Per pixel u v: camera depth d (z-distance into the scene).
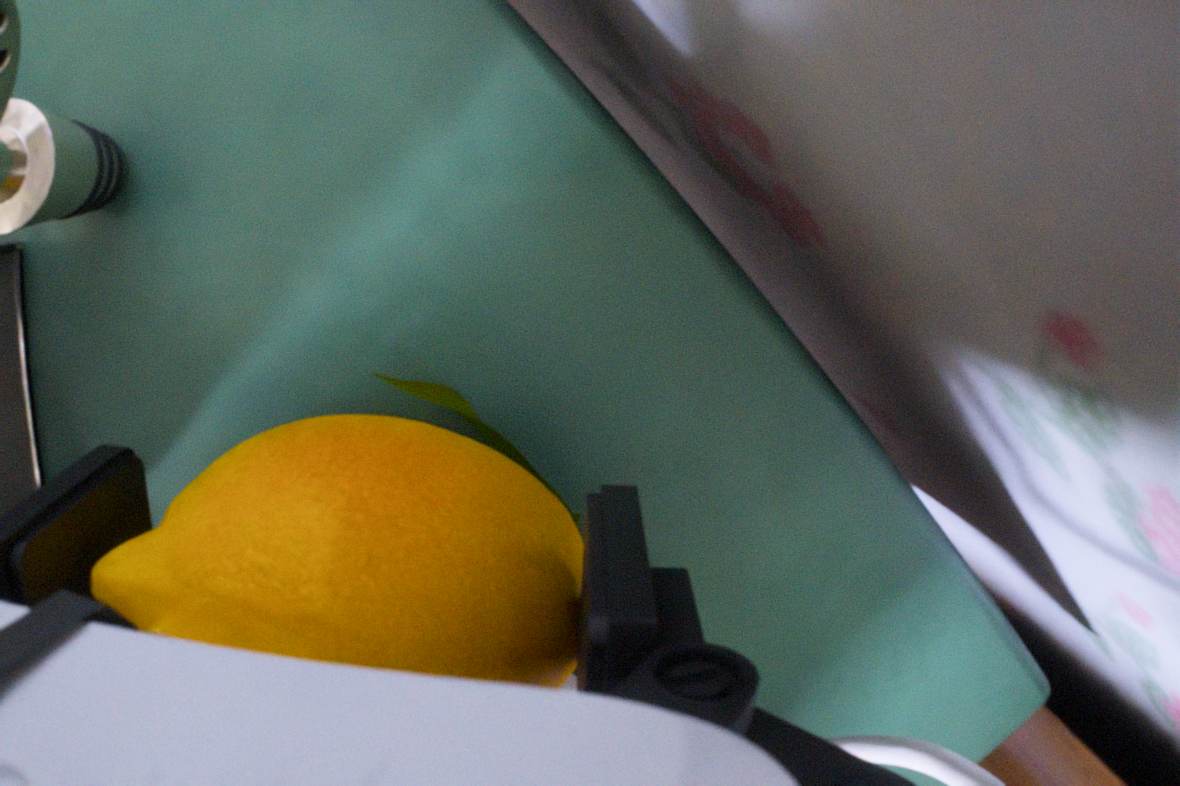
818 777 0.072
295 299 0.153
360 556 0.101
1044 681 0.192
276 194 0.149
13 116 0.105
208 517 0.102
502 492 0.122
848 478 0.172
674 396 0.165
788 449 0.169
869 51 0.095
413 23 0.146
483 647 0.108
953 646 0.184
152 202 0.146
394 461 0.113
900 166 0.113
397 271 0.155
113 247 0.147
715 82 0.155
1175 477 0.098
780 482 0.171
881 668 0.183
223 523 0.101
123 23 0.139
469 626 0.107
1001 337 0.125
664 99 0.196
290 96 0.146
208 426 0.156
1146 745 0.224
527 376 0.161
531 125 0.152
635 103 0.225
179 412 0.155
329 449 0.111
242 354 0.154
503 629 0.111
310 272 0.153
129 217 0.146
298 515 0.102
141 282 0.149
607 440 0.165
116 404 0.153
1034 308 0.107
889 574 0.178
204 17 0.141
